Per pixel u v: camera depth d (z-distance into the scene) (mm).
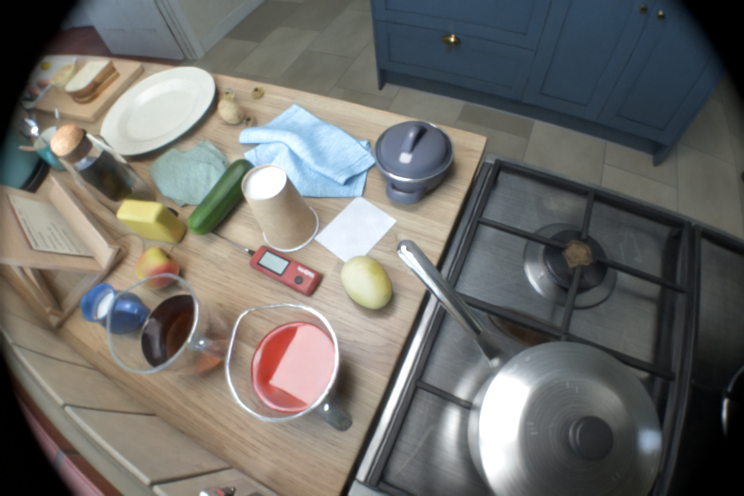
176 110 692
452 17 1472
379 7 1562
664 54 1183
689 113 1316
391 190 513
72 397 305
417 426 432
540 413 296
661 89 1308
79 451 236
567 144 1730
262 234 535
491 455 291
